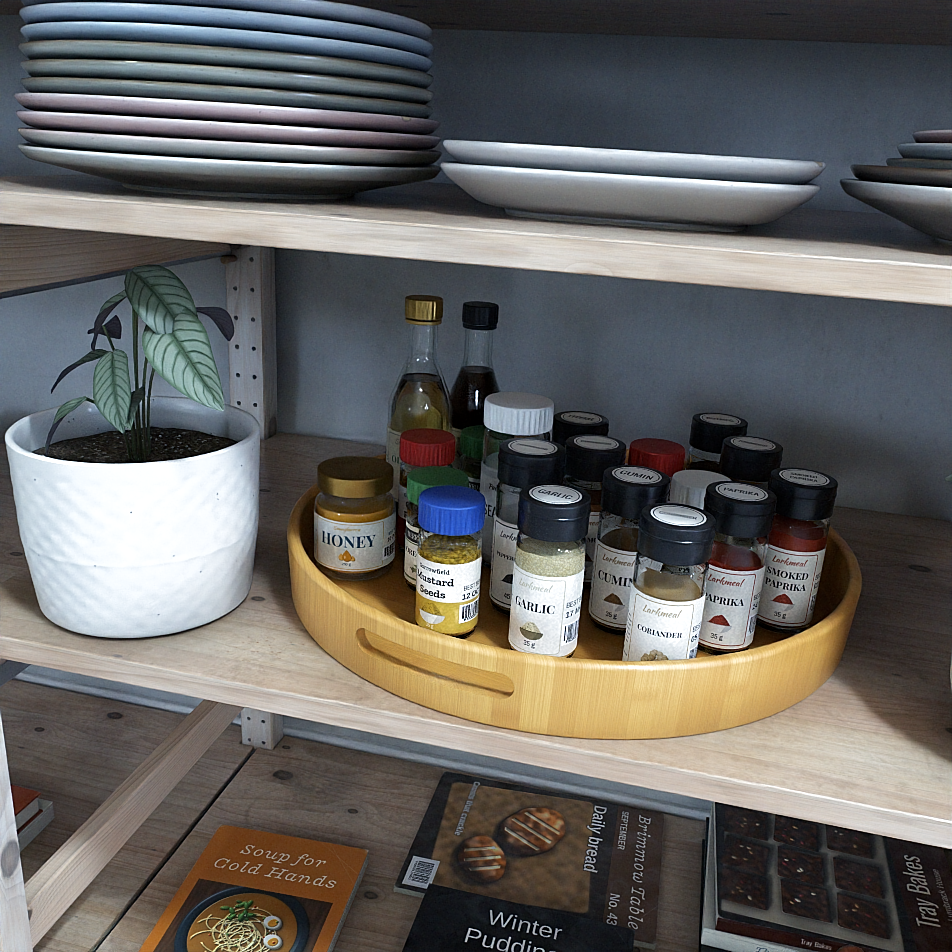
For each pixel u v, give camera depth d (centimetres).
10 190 52.7
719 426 76.4
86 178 67.9
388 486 70.2
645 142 91.0
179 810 108.3
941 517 95.4
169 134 51.5
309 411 109.0
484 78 92.7
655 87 89.2
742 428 76.8
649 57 88.6
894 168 49.3
